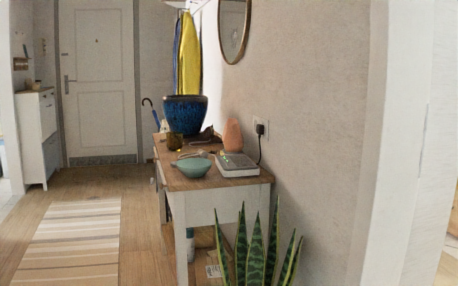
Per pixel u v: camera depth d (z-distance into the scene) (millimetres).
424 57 667
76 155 3949
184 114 1766
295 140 1100
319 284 976
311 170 1006
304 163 1048
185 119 1780
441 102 1146
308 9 957
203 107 1808
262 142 1388
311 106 986
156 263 2054
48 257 2027
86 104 3860
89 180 3544
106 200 3011
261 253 940
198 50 2424
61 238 2284
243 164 1264
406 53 650
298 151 1083
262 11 1298
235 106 1724
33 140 3061
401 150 699
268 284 1039
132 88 3972
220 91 1999
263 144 1378
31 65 3512
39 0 3470
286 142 1167
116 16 3738
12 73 2853
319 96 938
